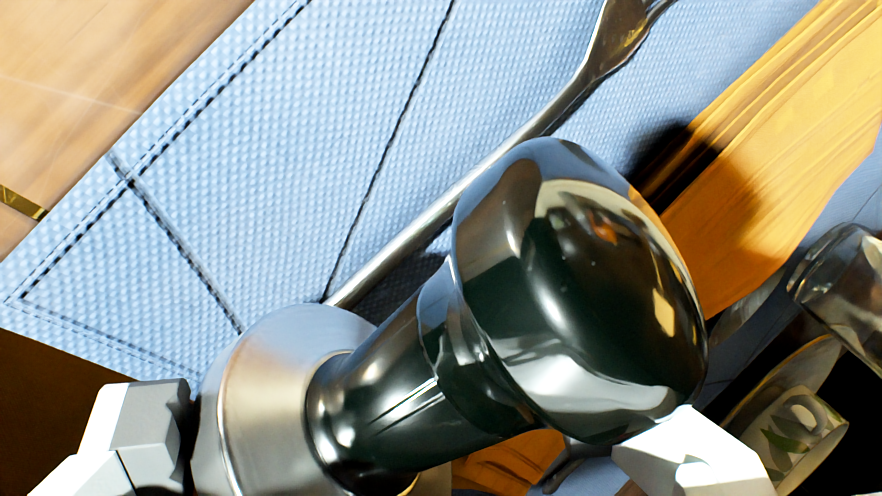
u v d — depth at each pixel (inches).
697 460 4.74
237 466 5.04
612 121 9.94
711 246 13.11
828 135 12.82
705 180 11.01
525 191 3.98
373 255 8.74
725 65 10.75
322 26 6.51
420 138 8.04
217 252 7.34
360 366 5.16
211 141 6.56
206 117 6.39
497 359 3.95
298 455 5.24
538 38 8.18
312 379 5.58
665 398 3.95
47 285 6.45
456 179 8.79
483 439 4.78
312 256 8.15
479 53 7.80
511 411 4.36
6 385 12.75
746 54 10.90
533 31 8.08
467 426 4.66
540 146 4.33
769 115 11.14
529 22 7.96
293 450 5.24
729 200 12.27
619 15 8.43
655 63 9.73
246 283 7.81
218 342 8.08
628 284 3.92
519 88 8.49
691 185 10.80
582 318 3.71
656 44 9.50
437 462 5.14
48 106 5.67
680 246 11.98
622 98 9.76
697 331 4.33
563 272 3.75
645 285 4.00
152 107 6.09
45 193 6.06
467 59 7.75
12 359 13.63
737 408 20.28
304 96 6.84
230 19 6.10
